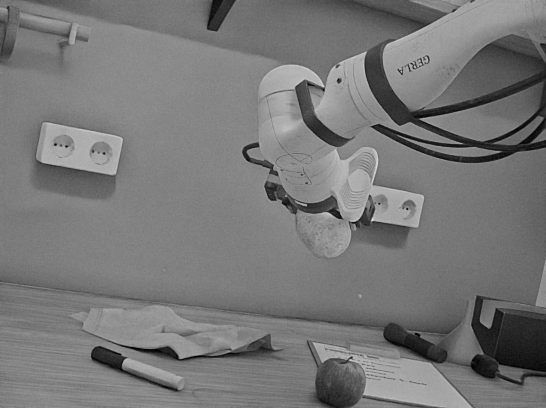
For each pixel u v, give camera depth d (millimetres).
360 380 1164
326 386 1163
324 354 1464
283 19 1673
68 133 1492
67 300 1497
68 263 1568
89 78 1542
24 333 1221
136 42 1567
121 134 1578
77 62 1530
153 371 1116
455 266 1902
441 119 1841
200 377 1190
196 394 1106
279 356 1408
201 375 1201
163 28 1584
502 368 1653
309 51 1703
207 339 1357
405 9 1685
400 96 840
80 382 1053
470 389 1427
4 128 1494
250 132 1675
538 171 1963
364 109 864
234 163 1670
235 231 1688
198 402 1074
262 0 1652
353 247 1795
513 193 1941
